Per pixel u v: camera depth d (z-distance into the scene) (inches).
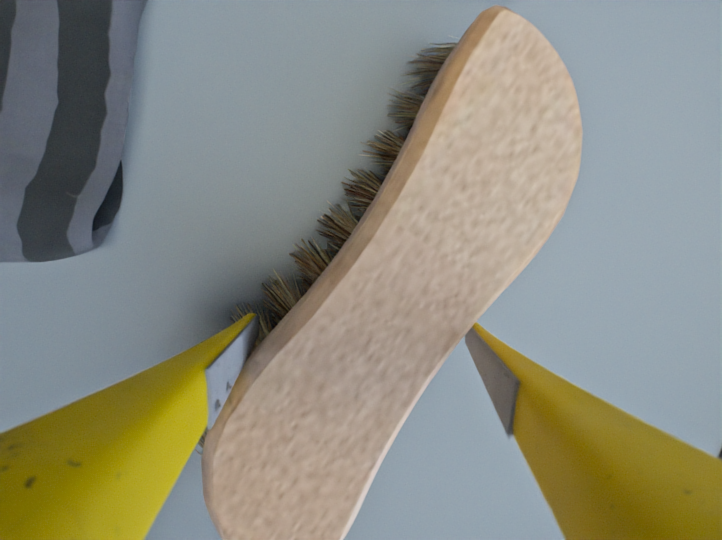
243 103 7.76
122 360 7.98
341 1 7.79
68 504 2.64
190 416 4.30
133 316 7.92
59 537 2.49
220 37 7.58
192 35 7.52
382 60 8.00
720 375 9.78
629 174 8.93
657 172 9.01
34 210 6.68
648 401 9.61
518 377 4.89
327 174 8.10
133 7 6.76
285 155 7.96
